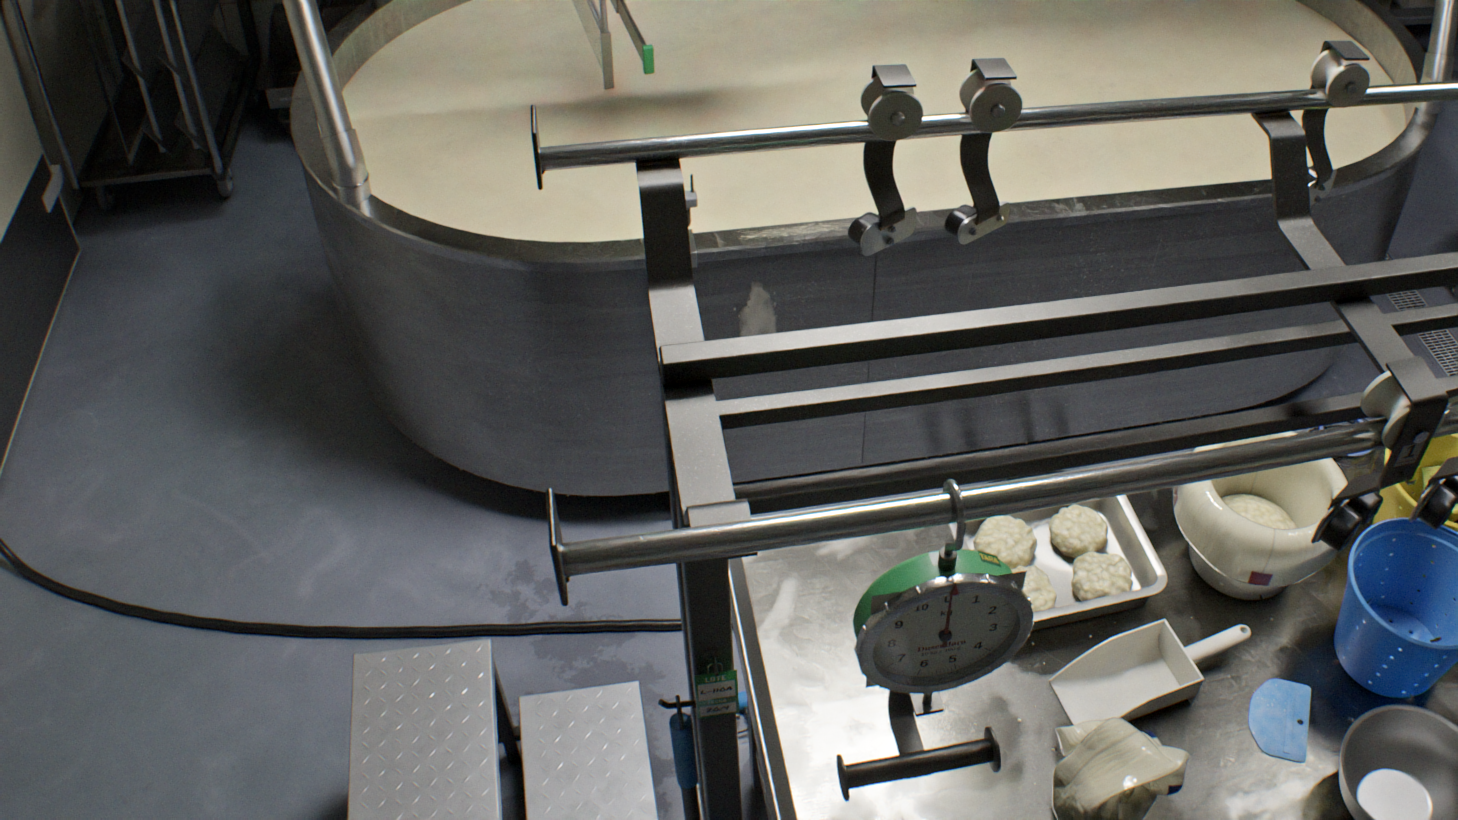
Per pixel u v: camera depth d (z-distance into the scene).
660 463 3.079
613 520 3.223
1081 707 1.956
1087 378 1.500
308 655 2.805
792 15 3.793
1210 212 3.015
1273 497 2.245
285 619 2.874
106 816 2.405
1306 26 4.010
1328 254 1.541
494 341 2.803
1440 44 3.332
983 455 1.370
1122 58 3.736
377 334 2.992
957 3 3.929
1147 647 2.036
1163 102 1.562
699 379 1.290
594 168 3.113
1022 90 3.546
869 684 1.155
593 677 2.851
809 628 2.041
